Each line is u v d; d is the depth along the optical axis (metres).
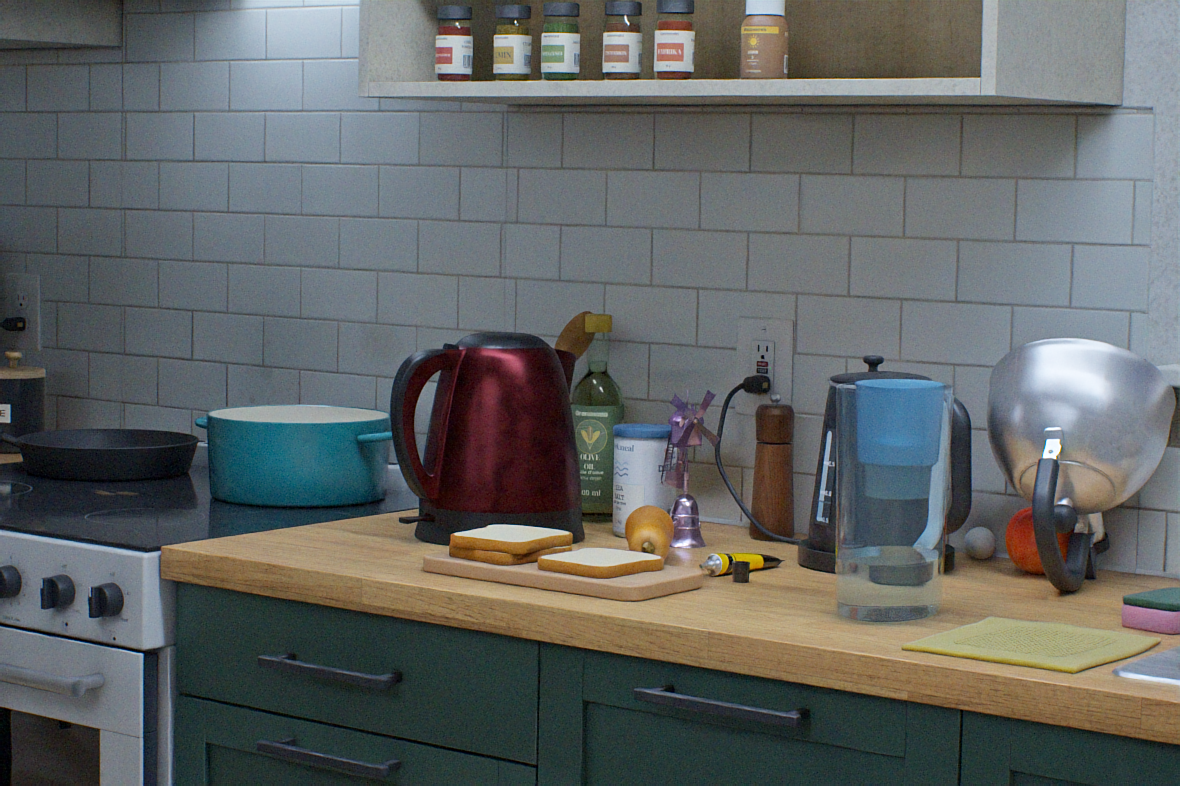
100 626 2.965
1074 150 2.881
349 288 3.577
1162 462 2.837
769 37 2.852
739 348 3.172
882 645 2.395
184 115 3.761
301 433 3.256
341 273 3.585
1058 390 2.694
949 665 2.302
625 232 3.276
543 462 2.969
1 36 3.649
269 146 3.657
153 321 3.827
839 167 3.073
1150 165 2.825
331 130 3.581
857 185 3.059
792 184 3.115
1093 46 2.778
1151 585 2.780
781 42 2.859
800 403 3.127
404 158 3.500
